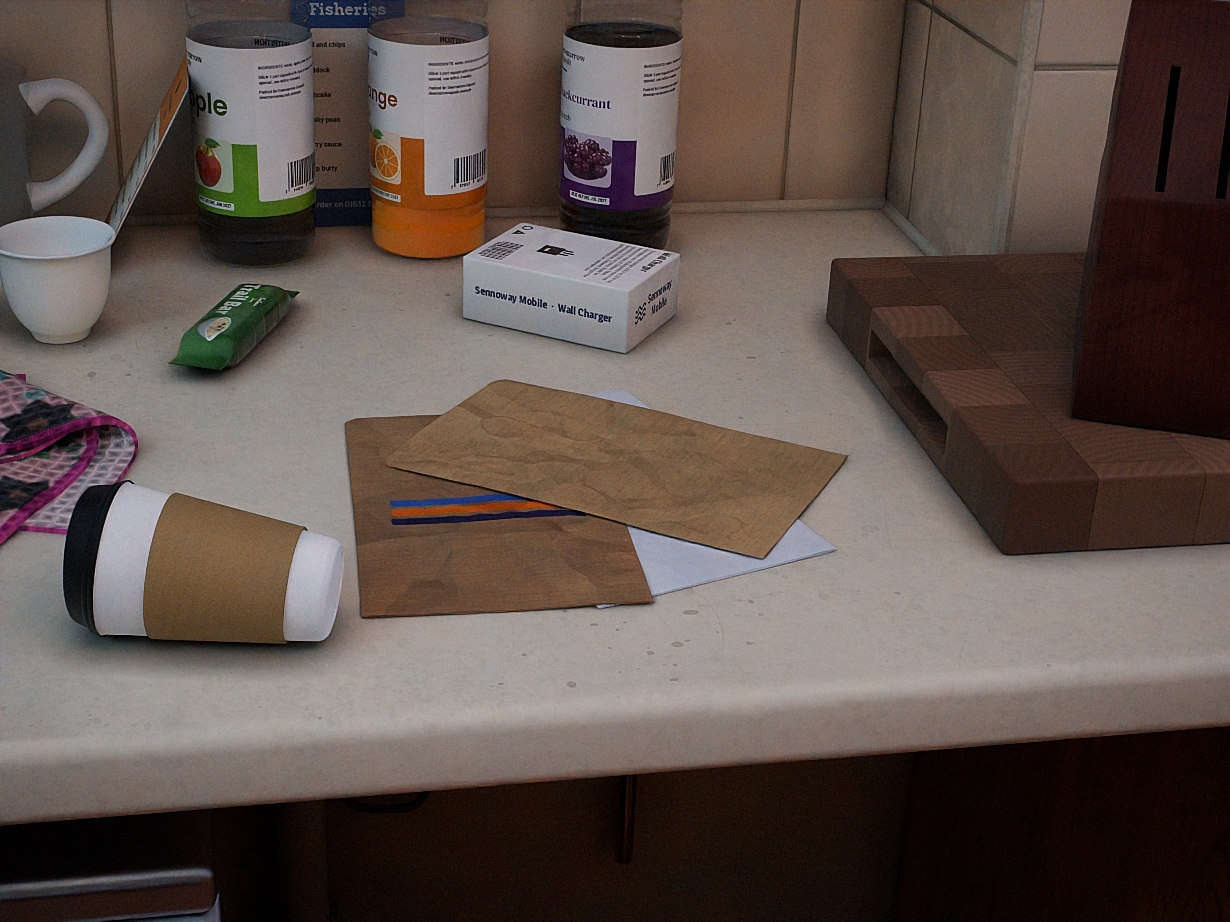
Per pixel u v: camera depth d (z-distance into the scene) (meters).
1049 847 1.337
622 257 1.140
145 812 0.756
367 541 0.888
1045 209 1.175
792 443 1.004
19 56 1.215
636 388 1.065
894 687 0.803
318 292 1.177
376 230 1.243
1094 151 1.164
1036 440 0.927
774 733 0.798
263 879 1.545
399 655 0.803
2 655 0.790
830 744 0.806
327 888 1.513
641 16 1.282
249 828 1.520
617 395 1.051
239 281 1.188
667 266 1.136
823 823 1.633
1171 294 0.911
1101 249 0.911
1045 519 0.899
